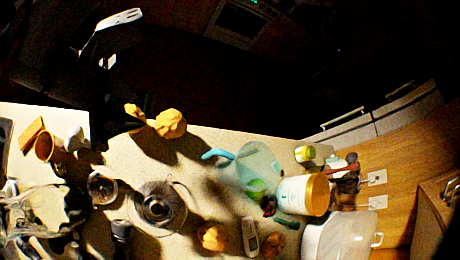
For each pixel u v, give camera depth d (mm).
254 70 2047
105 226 202
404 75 1112
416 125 199
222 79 1705
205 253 268
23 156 123
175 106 1345
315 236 335
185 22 1568
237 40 1826
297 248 370
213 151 253
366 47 1372
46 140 157
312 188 298
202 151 353
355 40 1559
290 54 2082
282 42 1867
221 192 338
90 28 1126
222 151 247
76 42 999
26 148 135
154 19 1438
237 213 335
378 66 2692
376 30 1031
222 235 242
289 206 349
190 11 1407
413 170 194
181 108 1364
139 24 87
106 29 74
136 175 272
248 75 1941
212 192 329
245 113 1676
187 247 259
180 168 318
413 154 208
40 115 179
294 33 1652
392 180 300
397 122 317
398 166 283
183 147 336
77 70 84
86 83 99
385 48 1004
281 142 478
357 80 3239
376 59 2703
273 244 314
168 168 306
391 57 1415
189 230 277
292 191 350
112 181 235
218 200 328
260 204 370
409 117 245
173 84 1409
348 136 602
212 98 1550
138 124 184
